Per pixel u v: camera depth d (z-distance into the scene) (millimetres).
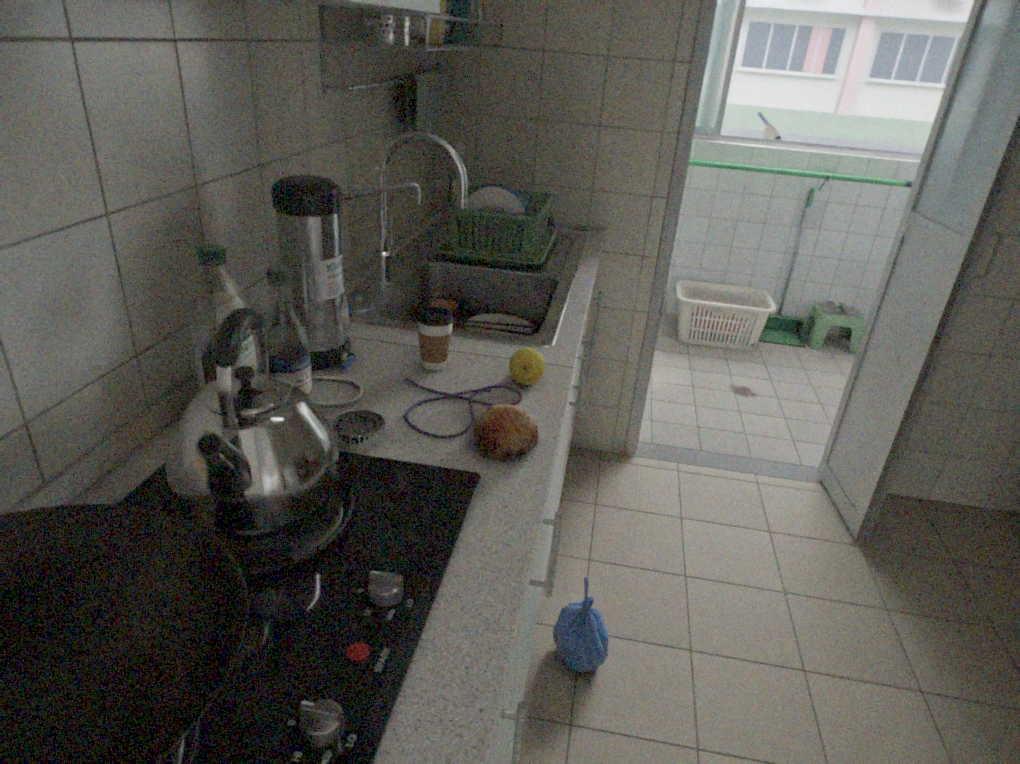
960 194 1933
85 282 867
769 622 1991
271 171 1279
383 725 620
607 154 2236
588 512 2390
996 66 1825
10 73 723
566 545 2227
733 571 2174
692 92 2104
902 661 1897
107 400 935
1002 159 1755
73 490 877
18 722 531
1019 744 1690
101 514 634
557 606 1986
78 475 882
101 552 631
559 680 1759
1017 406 2393
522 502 943
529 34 2115
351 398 1166
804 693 1778
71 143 814
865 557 2286
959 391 2402
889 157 3649
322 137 1468
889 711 1748
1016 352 2310
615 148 2224
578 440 2744
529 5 2079
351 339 1381
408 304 1734
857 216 3775
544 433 1110
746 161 3740
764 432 2983
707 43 2045
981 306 2261
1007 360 2327
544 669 1786
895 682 1831
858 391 2428
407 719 637
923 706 1769
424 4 1014
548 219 2290
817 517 2461
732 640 1920
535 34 2112
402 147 1988
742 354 3731
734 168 3637
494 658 706
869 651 1921
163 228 1000
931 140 2091
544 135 2241
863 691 1797
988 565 2292
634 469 2651
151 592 615
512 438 1015
